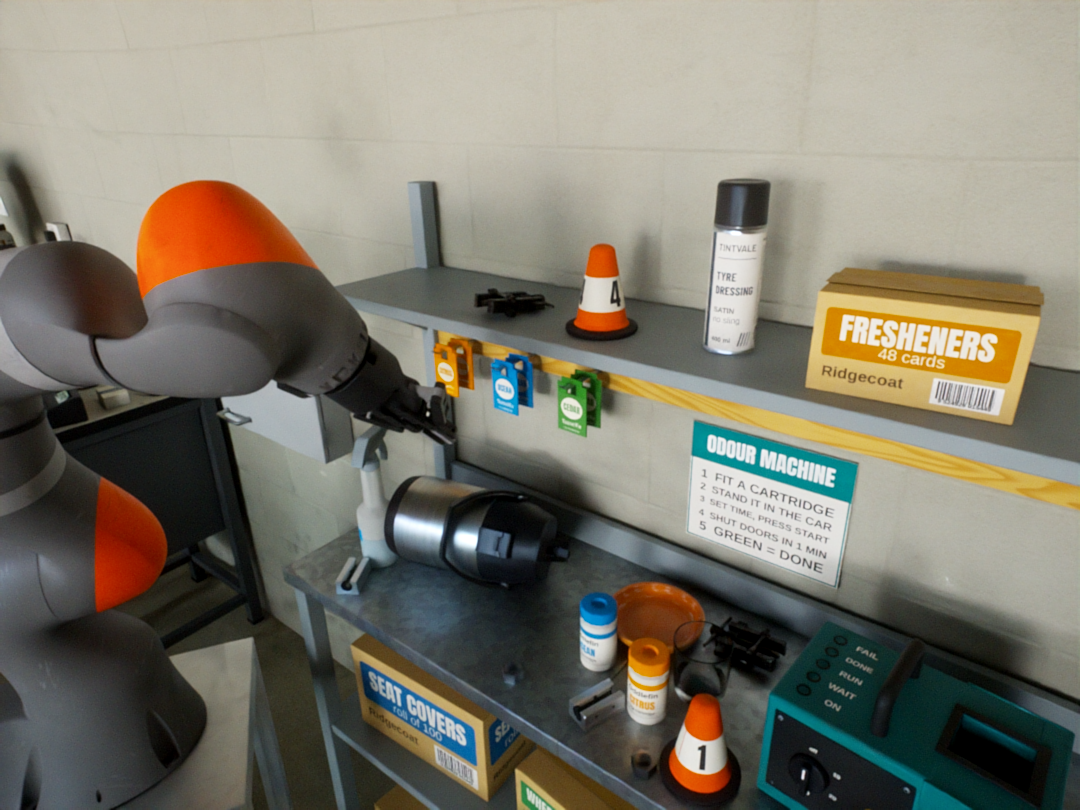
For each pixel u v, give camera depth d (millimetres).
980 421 696
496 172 1252
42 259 606
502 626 1160
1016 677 982
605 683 1009
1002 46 772
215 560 2707
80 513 913
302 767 1957
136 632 1098
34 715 1029
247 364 564
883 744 747
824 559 1094
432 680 1293
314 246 1657
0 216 2890
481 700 1037
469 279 1288
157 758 1091
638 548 1292
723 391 804
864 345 734
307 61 1462
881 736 755
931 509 977
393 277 1308
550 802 1167
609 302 948
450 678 1071
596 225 1159
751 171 977
